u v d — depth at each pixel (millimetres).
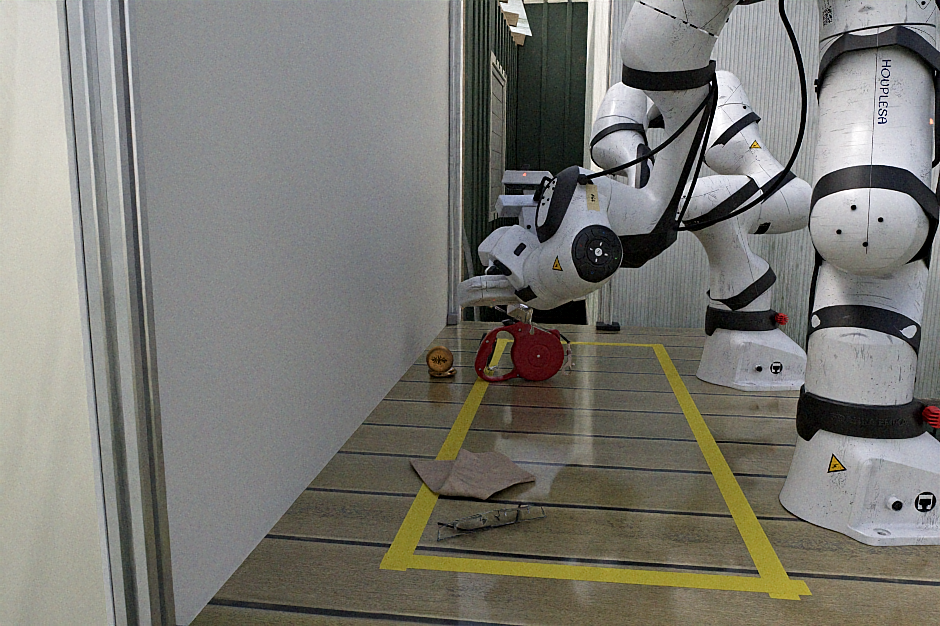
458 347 1697
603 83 2175
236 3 680
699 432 1123
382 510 850
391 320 1336
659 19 861
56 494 854
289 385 844
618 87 1516
